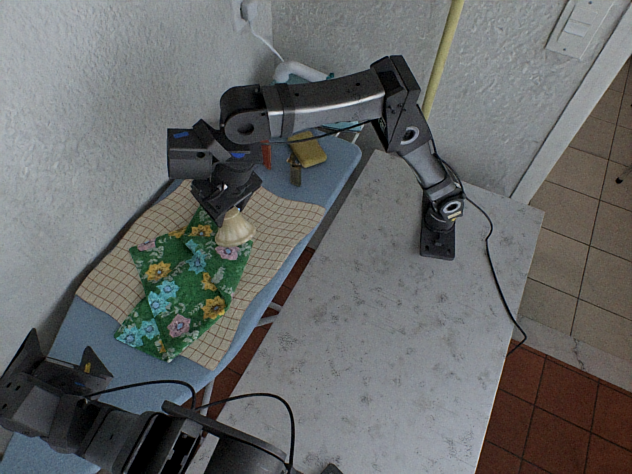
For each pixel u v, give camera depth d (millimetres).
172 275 906
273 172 1083
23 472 725
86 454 526
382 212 1057
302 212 1021
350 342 883
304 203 1034
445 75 1098
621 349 1823
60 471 727
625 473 1580
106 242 963
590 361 1790
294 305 920
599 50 909
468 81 1083
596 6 850
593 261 2043
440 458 779
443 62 1001
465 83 1090
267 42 1133
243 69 1178
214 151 664
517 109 1080
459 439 797
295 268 1958
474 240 1025
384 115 717
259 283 919
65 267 883
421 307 930
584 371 1768
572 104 1008
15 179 708
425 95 1084
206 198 721
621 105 2627
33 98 680
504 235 1036
